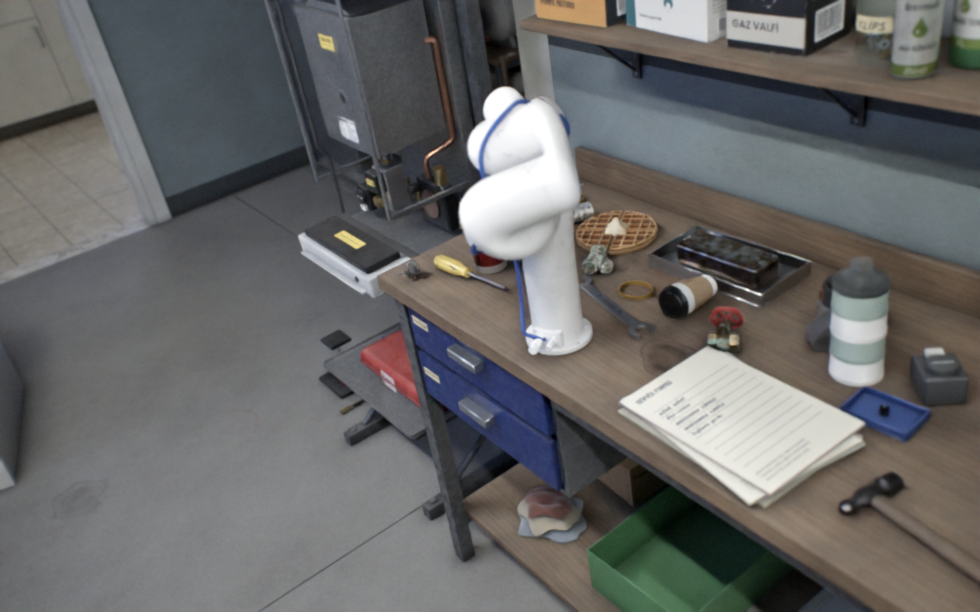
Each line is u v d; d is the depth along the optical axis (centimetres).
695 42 164.7
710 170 198.8
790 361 158.9
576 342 171.6
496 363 177.1
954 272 160.9
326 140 478.6
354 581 250.1
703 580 212.5
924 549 122.8
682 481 142.5
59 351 379.0
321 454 297.0
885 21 137.2
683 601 208.5
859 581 120.0
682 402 150.6
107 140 595.8
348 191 471.8
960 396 143.3
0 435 311.7
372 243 241.5
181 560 267.6
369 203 257.2
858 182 170.6
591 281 189.6
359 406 315.4
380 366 270.4
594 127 223.8
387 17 217.6
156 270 428.1
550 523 229.6
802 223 182.2
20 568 276.3
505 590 239.4
